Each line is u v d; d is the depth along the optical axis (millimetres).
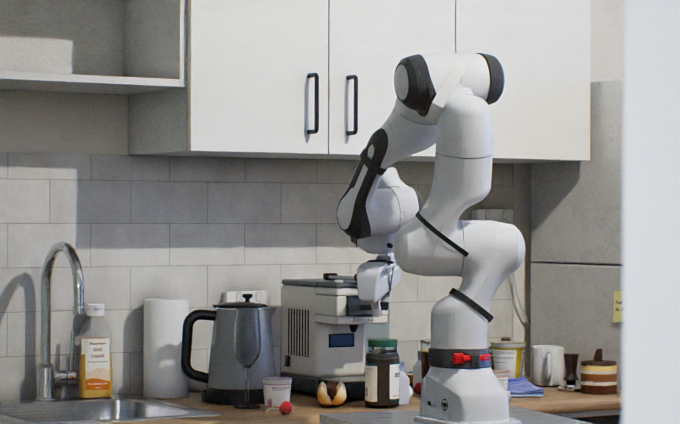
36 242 4067
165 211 4234
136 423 3609
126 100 4191
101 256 4149
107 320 4157
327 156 4250
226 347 3997
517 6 4371
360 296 3803
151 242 4215
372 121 4155
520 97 4375
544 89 4414
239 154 4133
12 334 4037
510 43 4360
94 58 4140
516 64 4369
